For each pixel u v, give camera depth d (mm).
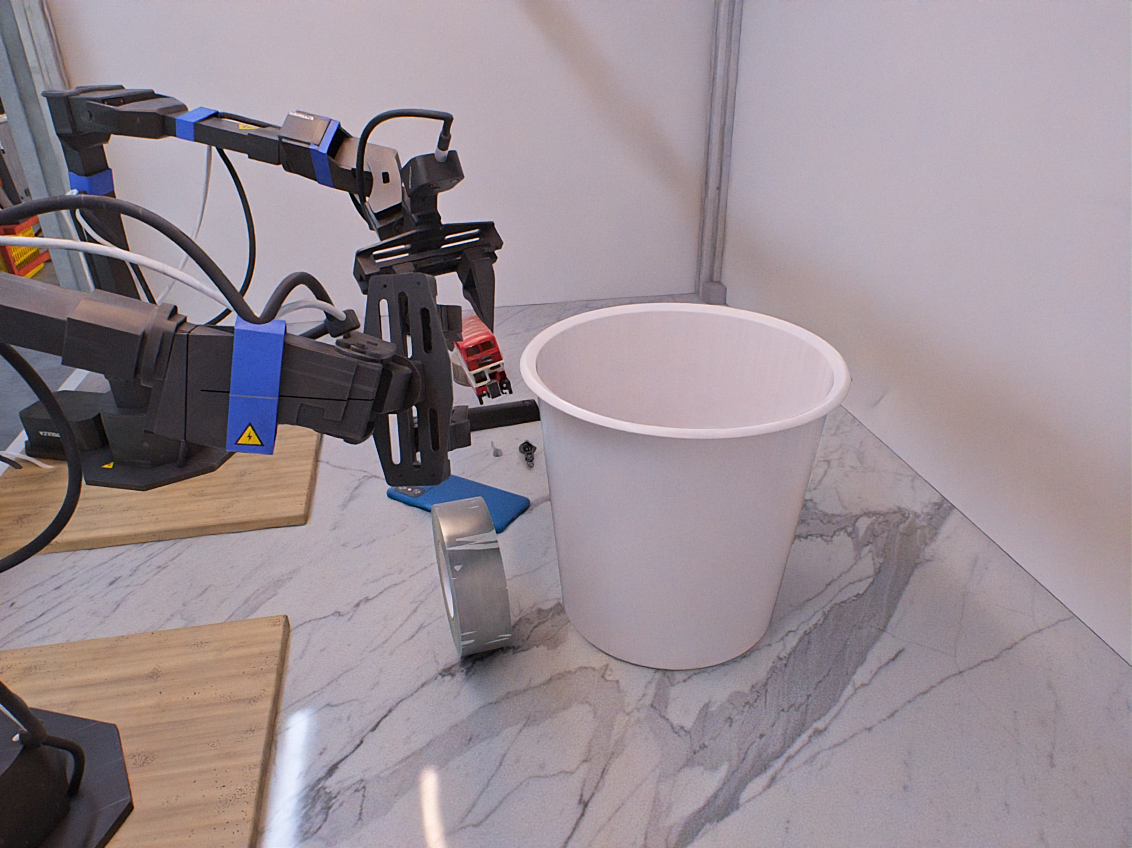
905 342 990
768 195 1328
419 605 778
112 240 828
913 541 867
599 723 647
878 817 568
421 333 538
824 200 1148
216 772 585
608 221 1519
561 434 620
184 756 598
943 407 928
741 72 1378
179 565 834
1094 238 688
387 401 480
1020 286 784
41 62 1173
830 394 601
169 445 967
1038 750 617
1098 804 572
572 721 649
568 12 1325
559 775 603
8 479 959
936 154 889
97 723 614
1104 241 678
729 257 1526
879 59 974
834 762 611
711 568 630
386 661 710
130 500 917
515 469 1007
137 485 931
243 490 936
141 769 587
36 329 370
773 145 1289
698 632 671
